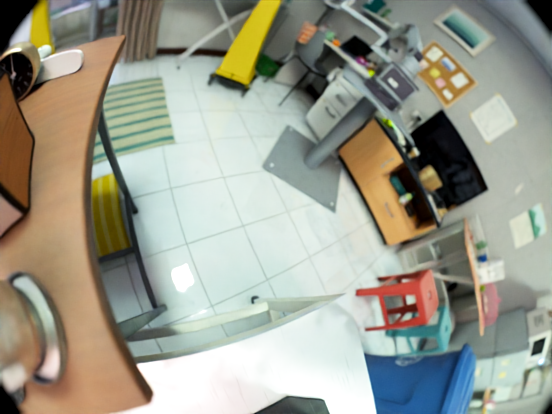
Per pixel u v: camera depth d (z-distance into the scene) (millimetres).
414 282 815
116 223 571
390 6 805
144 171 773
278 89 1711
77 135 86
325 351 291
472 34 405
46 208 59
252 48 1030
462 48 575
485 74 538
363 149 1379
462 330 1048
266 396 210
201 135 1025
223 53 1512
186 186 866
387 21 873
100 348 56
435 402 279
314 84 1961
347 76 648
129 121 798
